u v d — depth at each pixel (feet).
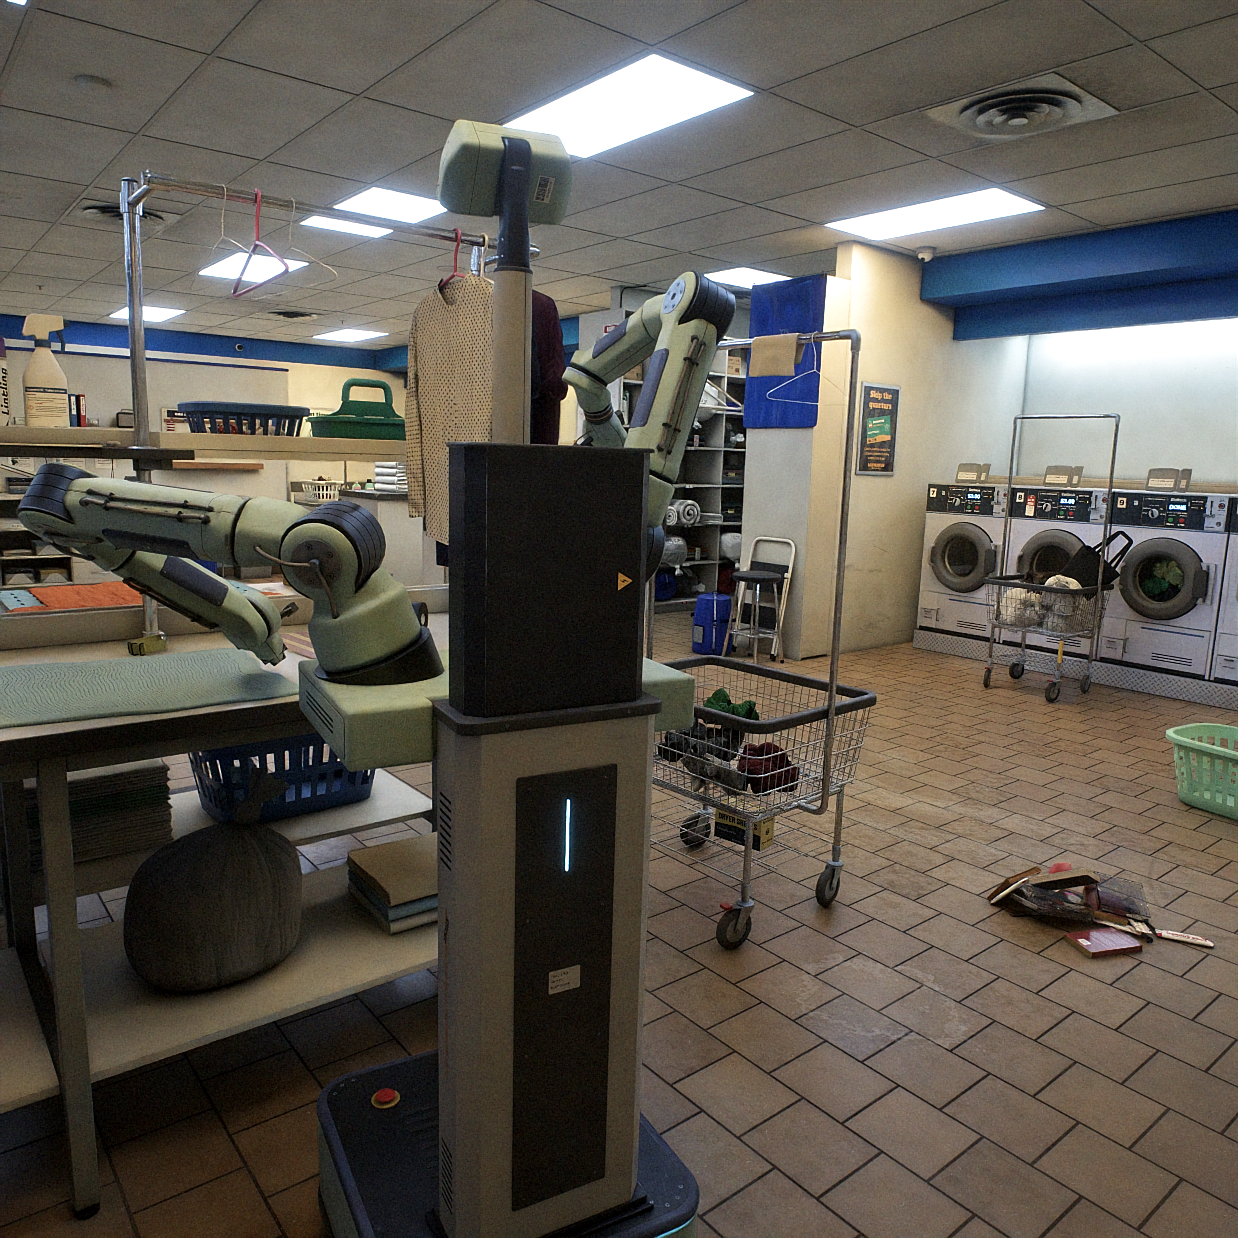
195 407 7.614
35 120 14.384
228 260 24.718
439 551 8.365
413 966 6.659
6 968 6.432
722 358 27.820
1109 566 18.421
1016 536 21.289
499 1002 3.929
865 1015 7.629
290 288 28.862
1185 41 10.650
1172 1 9.758
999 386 25.243
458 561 3.726
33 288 29.941
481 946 3.845
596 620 3.923
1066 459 25.321
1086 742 15.620
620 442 6.235
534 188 4.140
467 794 3.753
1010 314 22.340
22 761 4.669
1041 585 18.187
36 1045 5.614
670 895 9.665
